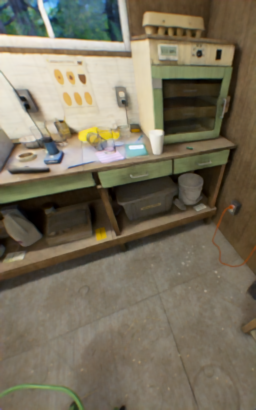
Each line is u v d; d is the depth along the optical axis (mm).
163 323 1114
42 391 876
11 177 779
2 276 1107
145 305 1189
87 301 1195
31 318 1109
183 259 1465
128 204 1272
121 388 893
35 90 989
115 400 862
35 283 1274
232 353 1014
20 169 786
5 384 890
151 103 929
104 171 891
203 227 1743
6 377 908
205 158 1109
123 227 1393
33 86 975
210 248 1557
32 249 1213
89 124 1209
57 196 1481
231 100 1106
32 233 1210
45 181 821
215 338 1065
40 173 812
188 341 1049
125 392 883
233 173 1282
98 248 1303
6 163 870
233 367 968
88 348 1008
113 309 1164
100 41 1000
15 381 899
